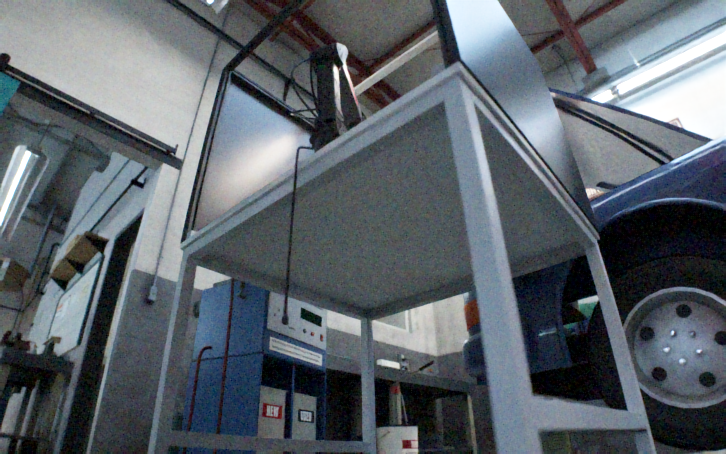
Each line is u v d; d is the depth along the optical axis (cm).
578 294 180.1
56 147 677.7
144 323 277.3
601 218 159.1
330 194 106.2
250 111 179.1
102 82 315.7
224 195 152.6
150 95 347.2
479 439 447.3
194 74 394.1
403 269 146.4
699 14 440.4
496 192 106.5
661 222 158.2
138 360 264.9
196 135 370.8
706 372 121.8
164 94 358.9
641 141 203.3
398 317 697.4
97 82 312.2
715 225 144.4
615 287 148.6
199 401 190.6
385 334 467.7
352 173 98.9
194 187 142.4
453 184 103.3
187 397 195.4
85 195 700.6
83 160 711.2
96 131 299.6
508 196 108.1
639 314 141.6
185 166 350.3
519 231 124.5
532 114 109.8
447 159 94.9
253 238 125.4
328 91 109.4
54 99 280.5
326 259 138.4
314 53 114.1
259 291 203.2
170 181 334.0
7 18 271.4
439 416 485.5
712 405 115.3
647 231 166.3
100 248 422.0
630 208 151.1
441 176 100.4
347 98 126.5
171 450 232.7
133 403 252.0
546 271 167.5
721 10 423.4
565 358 152.7
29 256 803.1
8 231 504.3
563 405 56.0
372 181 101.7
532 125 103.4
